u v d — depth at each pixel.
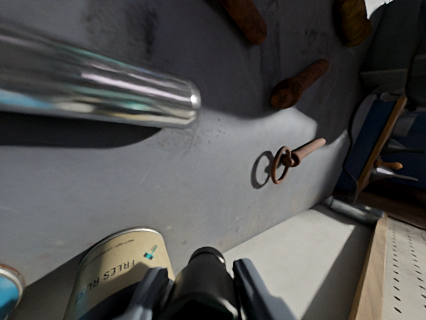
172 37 0.087
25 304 0.087
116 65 0.054
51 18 0.060
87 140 0.079
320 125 0.275
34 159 0.070
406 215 0.542
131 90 0.057
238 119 0.142
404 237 0.339
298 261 0.238
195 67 0.101
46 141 0.070
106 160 0.088
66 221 0.086
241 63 0.123
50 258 0.087
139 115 0.065
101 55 0.052
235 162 0.161
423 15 0.190
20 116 0.063
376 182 1.301
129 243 0.097
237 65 0.121
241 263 0.069
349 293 0.198
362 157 0.608
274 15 0.127
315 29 0.169
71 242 0.091
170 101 0.067
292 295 0.182
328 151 0.362
